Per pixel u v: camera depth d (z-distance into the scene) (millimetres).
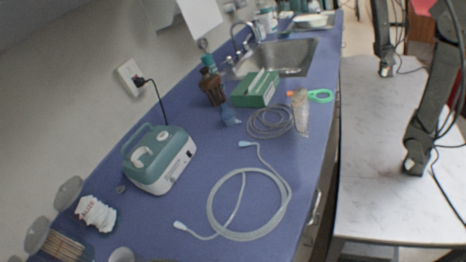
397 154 438
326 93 604
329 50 813
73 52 467
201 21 685
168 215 477
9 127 350
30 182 406
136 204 540
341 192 436
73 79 484
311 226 715
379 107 571
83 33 478
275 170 468
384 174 419
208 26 721
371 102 599
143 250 423
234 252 361
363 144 503
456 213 270
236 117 672
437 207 306
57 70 439
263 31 1165
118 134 636
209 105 792
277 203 406
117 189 593
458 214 265
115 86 602
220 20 775
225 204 448
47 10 297
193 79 875
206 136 653
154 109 726
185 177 553
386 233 330
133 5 591
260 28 1138
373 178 425
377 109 568
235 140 592
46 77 417
